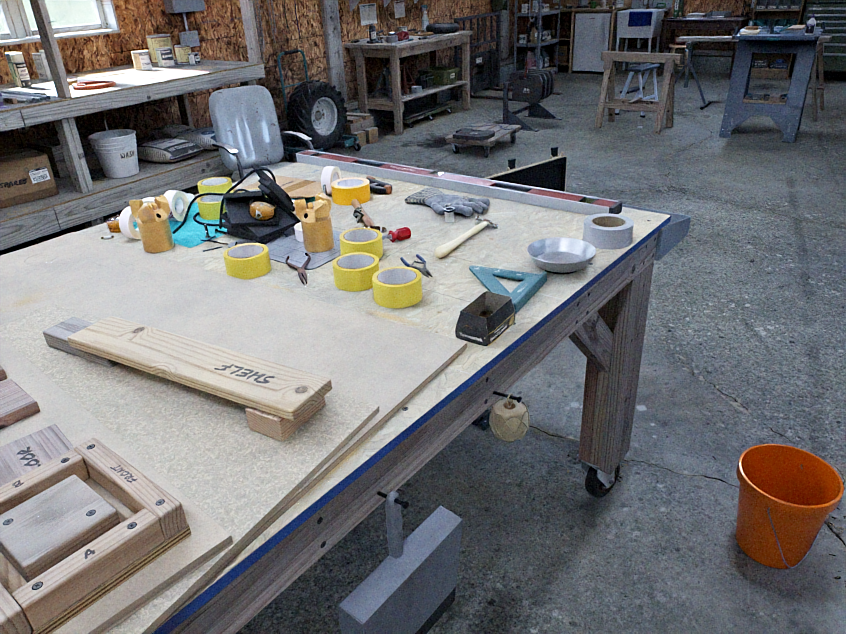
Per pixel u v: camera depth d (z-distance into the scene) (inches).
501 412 46.64
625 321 68.24
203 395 40.68
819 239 156.98
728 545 77.29
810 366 109.58
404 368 43.25
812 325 121.43
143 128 204.28
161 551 28.65
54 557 26.92
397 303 51.63
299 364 44.24
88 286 57.00
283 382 37.47
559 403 103.39
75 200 150.28
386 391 40.99
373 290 52.78
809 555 75.53
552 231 65.21
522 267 57.86
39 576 25.56
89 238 67.63
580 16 384.09
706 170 210.46
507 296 48.28
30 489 30.30
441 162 232.35
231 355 40.56
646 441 94.44
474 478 89.15
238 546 30.21
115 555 26.86
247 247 60.23
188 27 209.22
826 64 332.94
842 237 157.47
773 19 351.51
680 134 253.75
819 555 75.48
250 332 48.47
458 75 328.54
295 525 32.65
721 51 373.81
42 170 149.26
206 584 29.14
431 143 257.74
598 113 267.71
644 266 67.31
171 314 51.60
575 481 87.82
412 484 88.62
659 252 68.85
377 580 38.70
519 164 225.84
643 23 366.09
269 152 178.95
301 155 91.93
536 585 73.47
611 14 375.62
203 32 214.14
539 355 52.29
